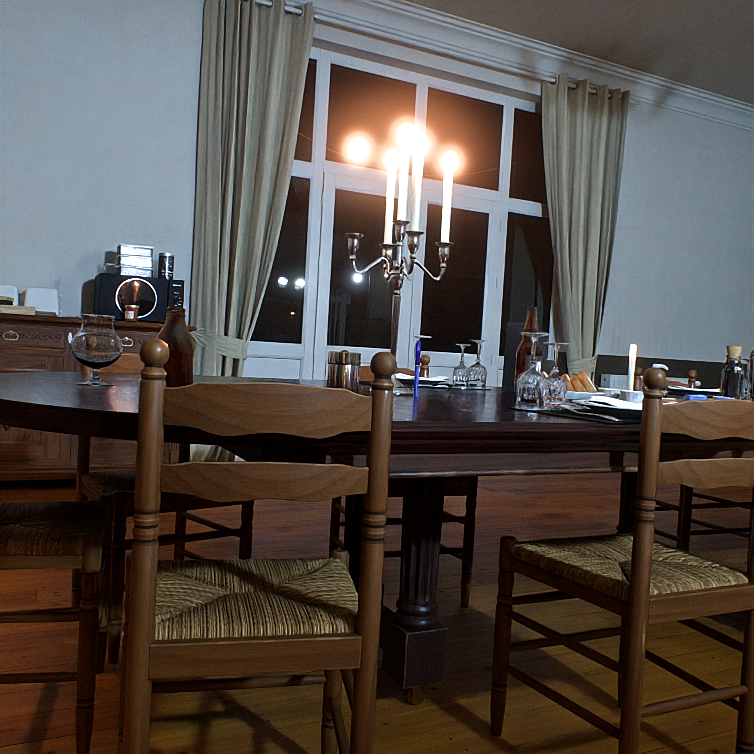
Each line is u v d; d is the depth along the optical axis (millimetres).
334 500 2732
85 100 4505
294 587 1278
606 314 6434
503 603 1674
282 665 1081
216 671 1058
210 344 4745
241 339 4823
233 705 1763
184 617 1109
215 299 4709
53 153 4443
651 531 1353
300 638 1088
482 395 2138
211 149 4720
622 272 6488
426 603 1764
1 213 4339
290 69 4963
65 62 4444
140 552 1022
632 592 1364
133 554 1027
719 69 6099
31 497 3858
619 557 1625
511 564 1661
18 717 1652
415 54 5477
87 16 4484
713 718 1838
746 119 7000
